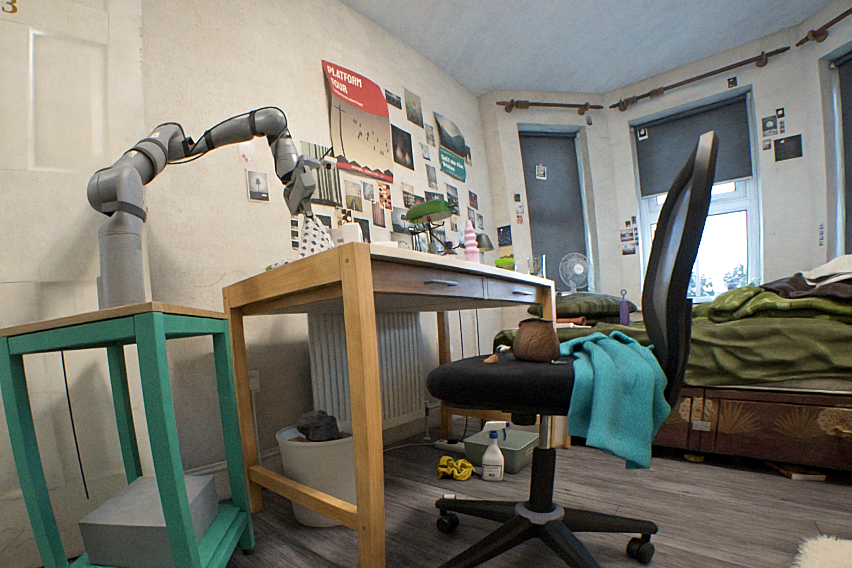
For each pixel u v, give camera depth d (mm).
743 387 1017
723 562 656
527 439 1538
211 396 1361
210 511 890
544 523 754
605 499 1052
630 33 1612
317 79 1514
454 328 2272
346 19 1588
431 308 1520
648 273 709
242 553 1017
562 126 2323
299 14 1417
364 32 1670
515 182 2415
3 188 796
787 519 740
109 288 700
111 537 688
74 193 906
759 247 1811
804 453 890
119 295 704
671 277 456
